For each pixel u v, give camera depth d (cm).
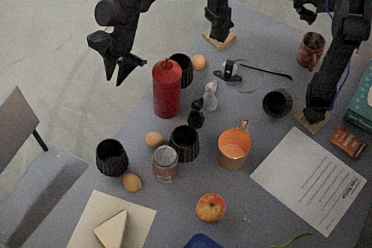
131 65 107.3
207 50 142.6
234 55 140.4
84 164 147.1
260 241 98.7
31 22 258.7
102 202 109.5
